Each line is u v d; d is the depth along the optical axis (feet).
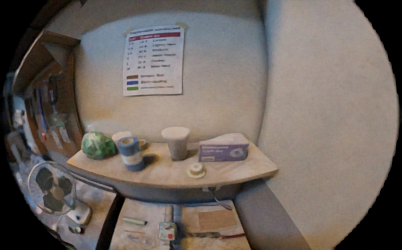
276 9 0.582
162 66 1.000
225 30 0.937
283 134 0.930
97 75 0.917
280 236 0.397
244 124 1.305
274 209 0.750
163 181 0.683
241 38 0.979
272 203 0.828
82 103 0.978
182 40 0.933
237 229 1.021
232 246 0.669
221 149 0.908
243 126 1.312
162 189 1.557
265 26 0.894
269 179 1.028
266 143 1.206
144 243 0.619
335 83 0.348
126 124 1.149
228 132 1.313
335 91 0.360
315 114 0.560
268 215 0.790
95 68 0.883
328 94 0.425
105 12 0.603
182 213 1.436
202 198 1.749
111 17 0.672
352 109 0.235
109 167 0.710
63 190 0.438
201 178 0.739
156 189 1.550
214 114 1.224
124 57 0.907
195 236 0.926
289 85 0.821
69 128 0.965
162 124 1.197
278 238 0.395
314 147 0.543
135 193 1.577
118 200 1.449
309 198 0.410
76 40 0.589
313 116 0.580
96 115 1.062
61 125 0.803
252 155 1.007
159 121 1.183
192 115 1.201
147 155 0.988
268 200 0.917
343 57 0.215
